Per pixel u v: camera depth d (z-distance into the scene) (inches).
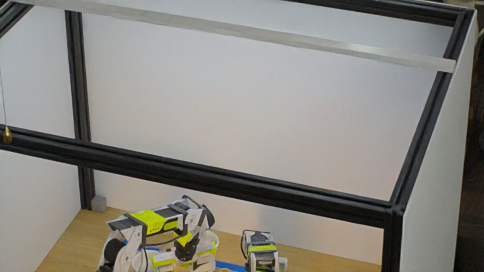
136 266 138.88
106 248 118.79
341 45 116.75
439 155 110.01
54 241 147.77
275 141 140.94
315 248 146.02
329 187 141.24
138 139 147.87
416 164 100.45
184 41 139.03
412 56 114.77
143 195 151.65
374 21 129.36
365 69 132.43
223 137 143.28
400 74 131.18
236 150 143.48
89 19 142.27
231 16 135.32
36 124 138.34
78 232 150.06
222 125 142.54
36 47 135.46
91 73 145.79
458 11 124.19
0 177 131.53
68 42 142.90
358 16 129.76
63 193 148.37
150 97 144.34
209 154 145.14
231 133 142.61
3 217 133.57
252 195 98.82
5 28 124.55
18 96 132.94
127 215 120.25
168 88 142.82
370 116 134.92
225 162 144.85
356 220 96.20
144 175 101.67
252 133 141.56
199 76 140.51
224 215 148.58
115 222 118.72
